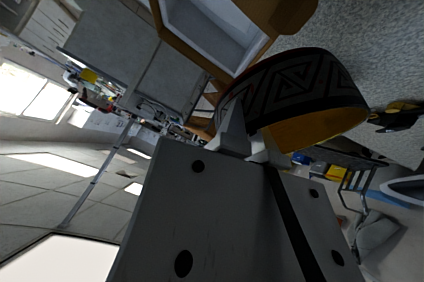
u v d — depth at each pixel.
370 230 2.136
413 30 0.230
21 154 2.720
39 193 1.988
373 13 0.224
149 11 1.512
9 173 2.184
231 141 0.078
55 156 3.047
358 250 2.157
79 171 2.829
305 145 0.200
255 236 0.060
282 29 0.176
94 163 3.402
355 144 2.024
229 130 0.087
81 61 1.404
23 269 1.293
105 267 1.448
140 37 1.502
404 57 0.257
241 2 0.170
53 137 3.670
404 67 0.269
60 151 3.318
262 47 0.231
